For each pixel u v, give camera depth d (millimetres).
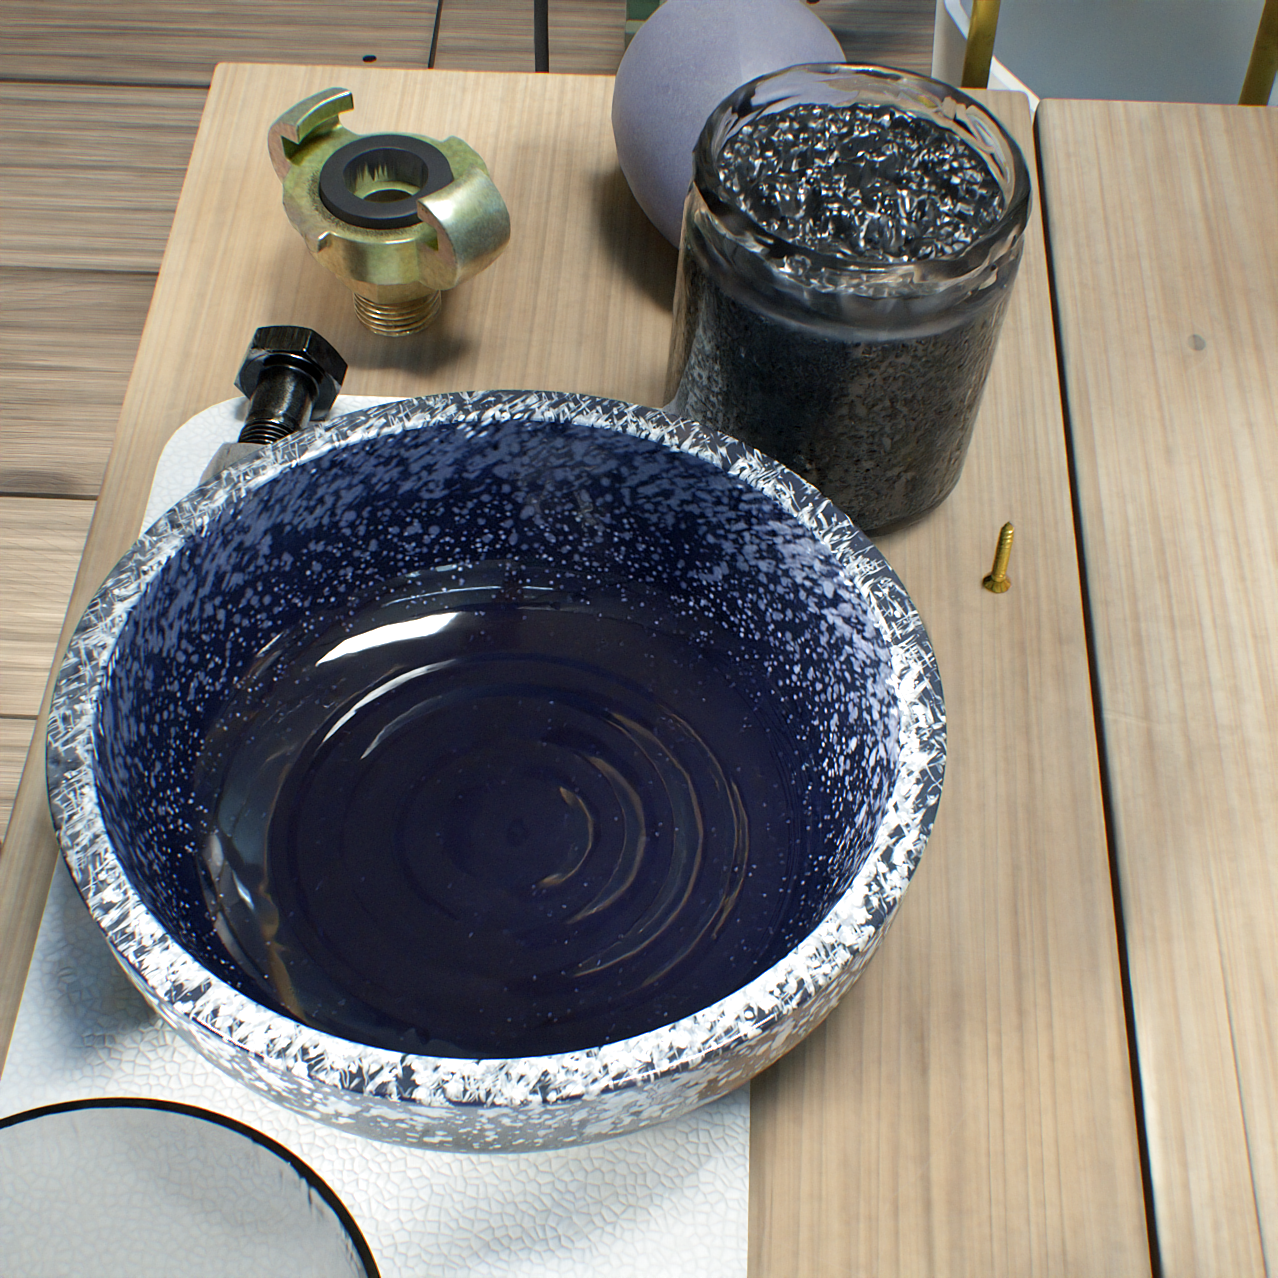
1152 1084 412
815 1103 408
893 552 494
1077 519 508
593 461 449
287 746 442
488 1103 349
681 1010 405
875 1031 418
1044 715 465
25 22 1660
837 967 365
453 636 460
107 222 1516
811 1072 412
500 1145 364
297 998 404
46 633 1287
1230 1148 404
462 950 414
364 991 408
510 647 459
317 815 433
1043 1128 405
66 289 1473
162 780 420
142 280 1480
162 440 515
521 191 572
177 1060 411
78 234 1508
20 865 440
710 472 439
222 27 1658
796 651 438
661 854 427
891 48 1645
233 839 427
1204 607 485
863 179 463
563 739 445
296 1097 363
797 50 519
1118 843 447
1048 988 424
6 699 1257
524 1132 359
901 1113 407
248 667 445
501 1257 387
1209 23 1326
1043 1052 415
